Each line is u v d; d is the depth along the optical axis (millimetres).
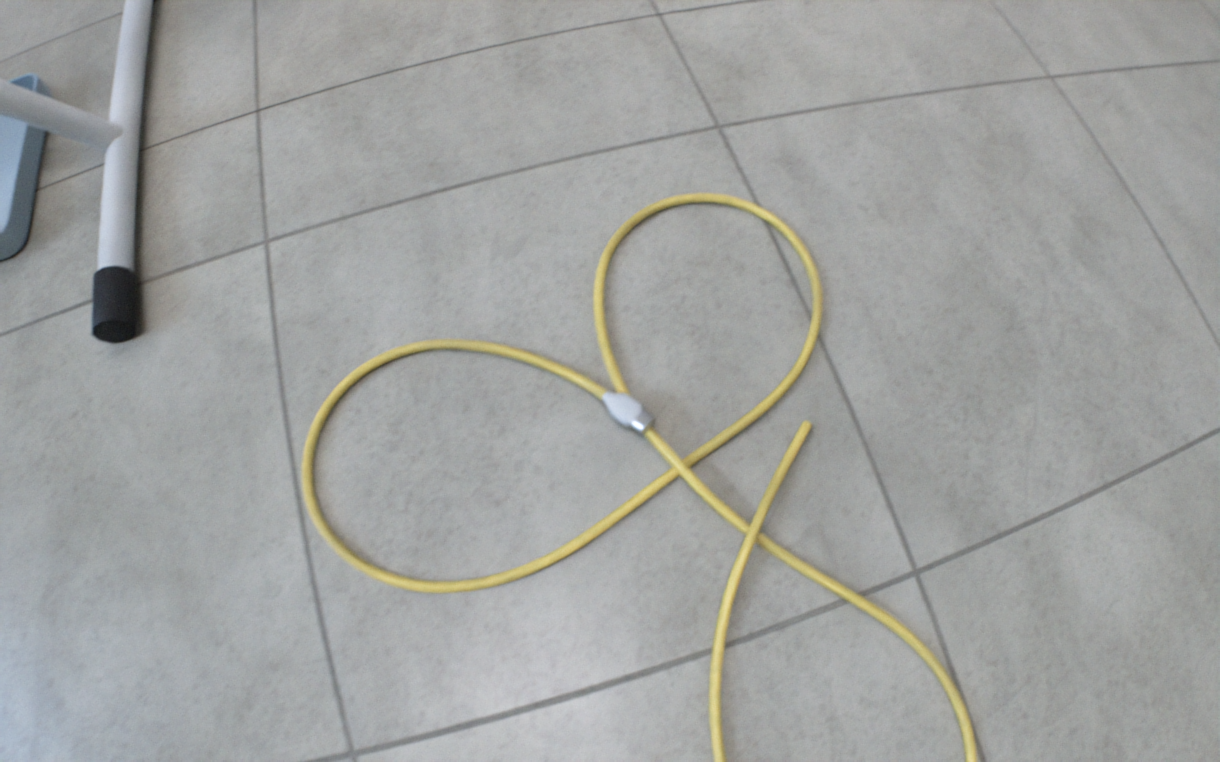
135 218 423
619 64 475
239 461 366
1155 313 417
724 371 392
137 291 403
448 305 403
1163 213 450
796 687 333
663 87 467
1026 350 403
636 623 343
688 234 424
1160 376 400
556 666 335
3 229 391
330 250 415
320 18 492
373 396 382
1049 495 370
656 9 498
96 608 333
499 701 328
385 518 358
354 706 324
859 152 453
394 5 496
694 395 387
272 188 432
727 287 411
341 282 407
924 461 376
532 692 330
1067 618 345
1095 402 392
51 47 490
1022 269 424
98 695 317
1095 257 431
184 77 471
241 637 333
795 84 473
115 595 337
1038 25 518
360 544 353
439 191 432
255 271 409
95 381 381
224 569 345
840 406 387
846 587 351
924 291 415
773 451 377
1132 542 360
